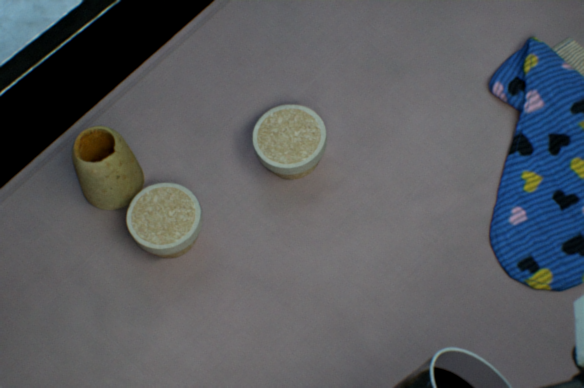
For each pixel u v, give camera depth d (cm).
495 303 101.8
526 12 111.4
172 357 102.4
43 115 125.0
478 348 100.5
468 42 110.7
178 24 130.1
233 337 102.6
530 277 101.9
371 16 112.5
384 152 107.5
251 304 103.5
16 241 107.4
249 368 101.5
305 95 110.2
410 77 110.0
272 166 104.7
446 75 109.7
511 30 110.8
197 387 101.3
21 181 109.4
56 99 124.8
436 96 109.1
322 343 101.8
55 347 103.6
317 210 106.1
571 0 111.4
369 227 105.1
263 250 105.2
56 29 117.9
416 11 112.3
